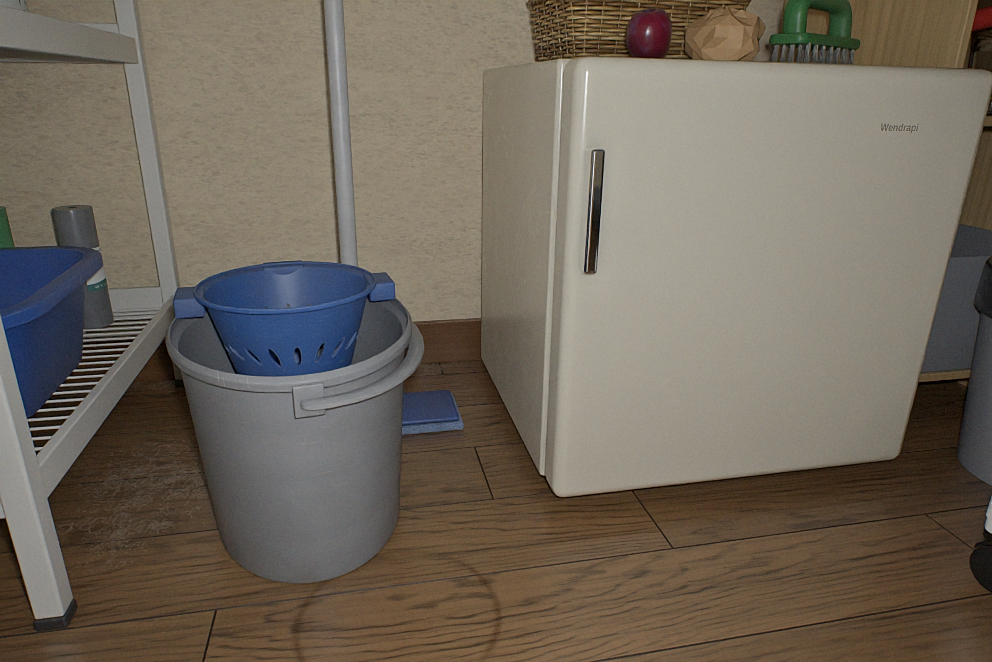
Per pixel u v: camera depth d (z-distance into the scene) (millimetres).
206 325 757
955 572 688
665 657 579
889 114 673
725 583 668
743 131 646
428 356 1191
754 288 710
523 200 808
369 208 1092
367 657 574
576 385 704
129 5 894
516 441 935
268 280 817
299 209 1070
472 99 1068
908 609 637
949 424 1003
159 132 989
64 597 598
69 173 982
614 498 807
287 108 1015
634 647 589
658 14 689
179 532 731
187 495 798
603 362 701
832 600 648
